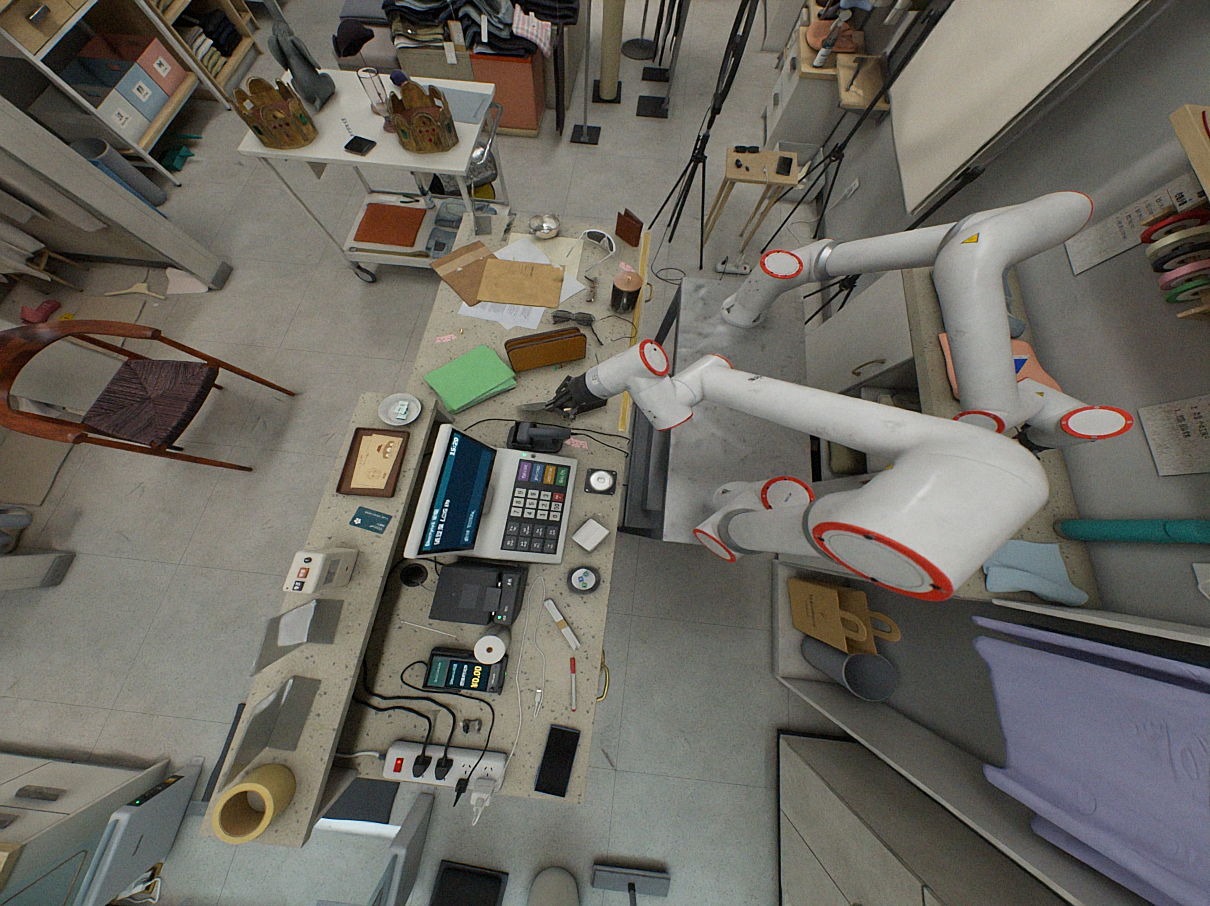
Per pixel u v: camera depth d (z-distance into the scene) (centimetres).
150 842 131.8
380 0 227.2
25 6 171.3
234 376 201.0
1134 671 68.9
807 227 239.4
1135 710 63.6
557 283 113.2
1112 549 87.9
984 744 107.0
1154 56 94.1
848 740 152.0
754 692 159.0
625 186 248.0
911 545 28.4
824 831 117.0
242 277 220.9
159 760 148.7
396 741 77.0
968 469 31.1
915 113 134.9
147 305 214.0
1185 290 74.1
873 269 80.5
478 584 74.4
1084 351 98.6
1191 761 57.8
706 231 237.1
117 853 121.5
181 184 242.8
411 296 218.6
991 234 55.8
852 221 205.7
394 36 219.3
